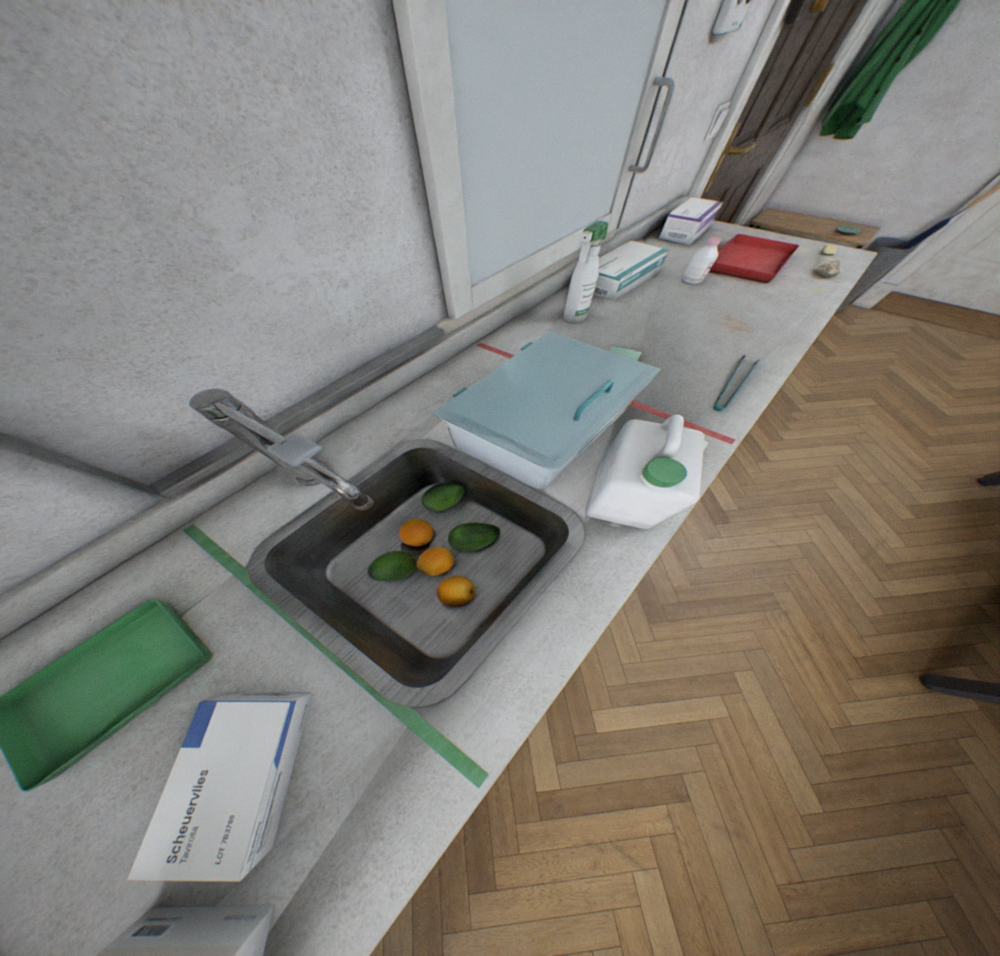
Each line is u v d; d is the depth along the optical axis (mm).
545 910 865
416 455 662
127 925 322
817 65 1318
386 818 361
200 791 340
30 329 317
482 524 668
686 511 559
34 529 425
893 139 1761
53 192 279
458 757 388
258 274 421
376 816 362
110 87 267
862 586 1303
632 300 915
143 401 420
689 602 1279
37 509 414
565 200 726
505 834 943
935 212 1876
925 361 2029
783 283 953
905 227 1977
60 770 373
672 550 1394
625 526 545
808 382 1941
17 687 414
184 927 306
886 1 1394
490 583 655
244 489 595
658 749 1040
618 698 1114
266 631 465
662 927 847
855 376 1964
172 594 495
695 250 1071
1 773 386
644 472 401
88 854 349
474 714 410
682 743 1047
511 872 903
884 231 2032
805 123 1603
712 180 1271
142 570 516
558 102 554
